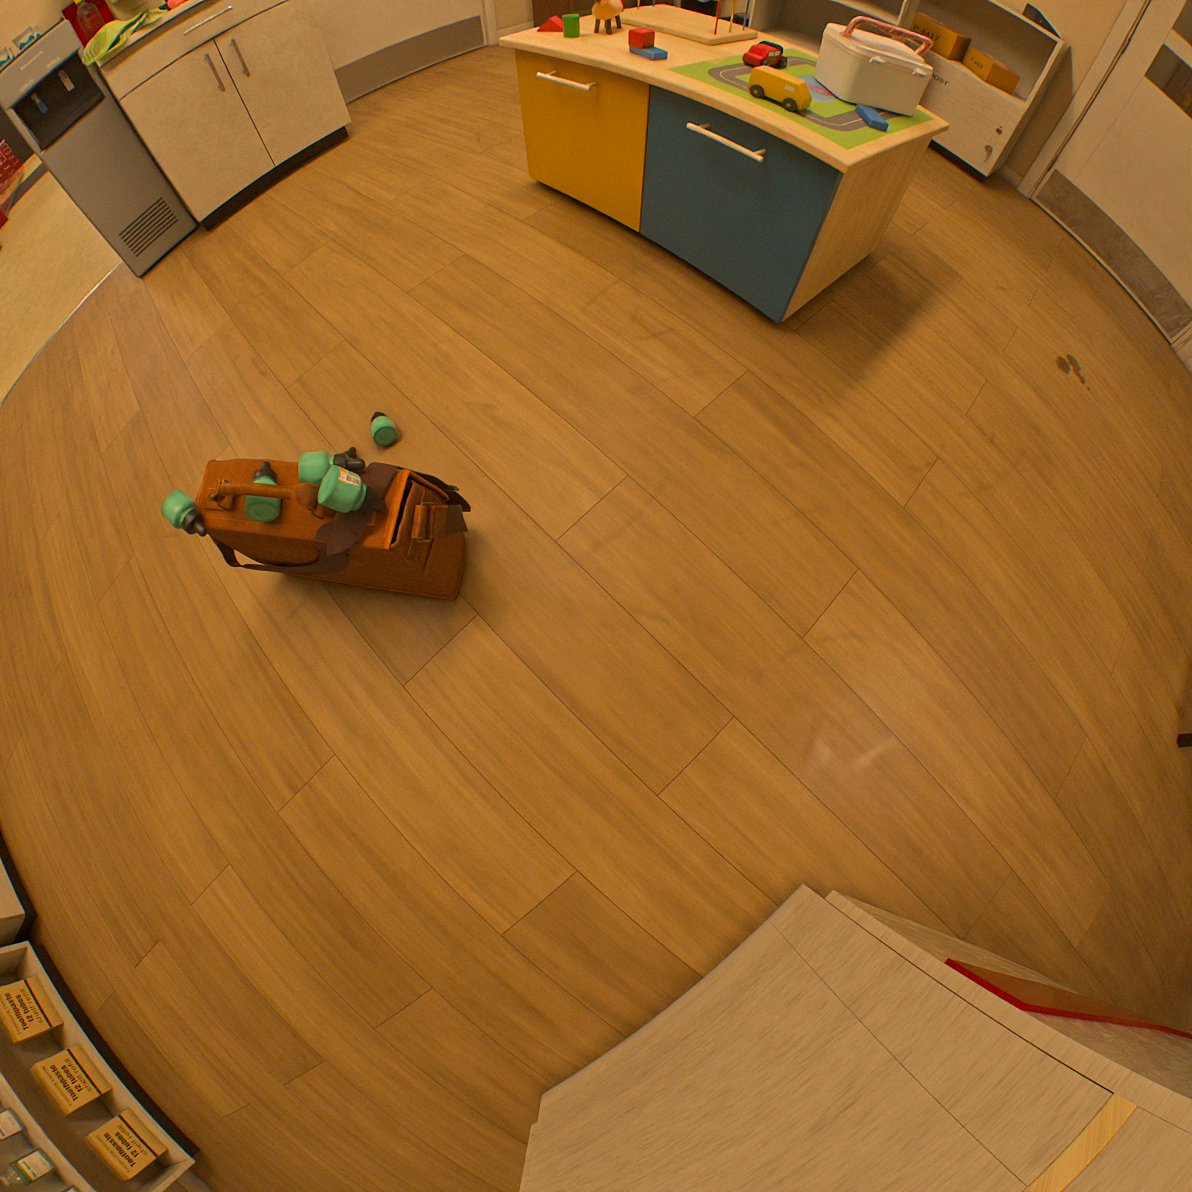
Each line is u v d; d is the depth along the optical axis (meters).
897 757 0.836
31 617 0.910
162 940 0.723
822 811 0.817
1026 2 0.526
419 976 0.744
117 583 0.931
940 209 1.249
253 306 1.126
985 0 0.654
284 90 0.979
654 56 0.653
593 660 0.889
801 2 1.015
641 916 0.778
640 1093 0.533
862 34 0.515
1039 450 1.000
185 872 0.773
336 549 0.604
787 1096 0.364
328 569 0.744
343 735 0.856
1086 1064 0.139
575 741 0.855
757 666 0.883
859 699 0.864
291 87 0.987
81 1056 0.487
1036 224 1.297
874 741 0.845
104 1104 0.455
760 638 0.895
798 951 0.619
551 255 1.126
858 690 0.868
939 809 0.806
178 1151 0.454
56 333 1.212
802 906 0.720
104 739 0.838
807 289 0.980
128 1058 0.597
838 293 1.103
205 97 0.793
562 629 0.902
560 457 0.982
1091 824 0.767
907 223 1.207
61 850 0.754
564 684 0.879
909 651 0.884
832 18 1.022
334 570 0.747
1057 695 0.850
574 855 0.807
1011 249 1.220
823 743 0.847
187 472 0.997
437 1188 0.579
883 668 0.877
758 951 0.699
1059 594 0.906
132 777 0.819
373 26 1.178
